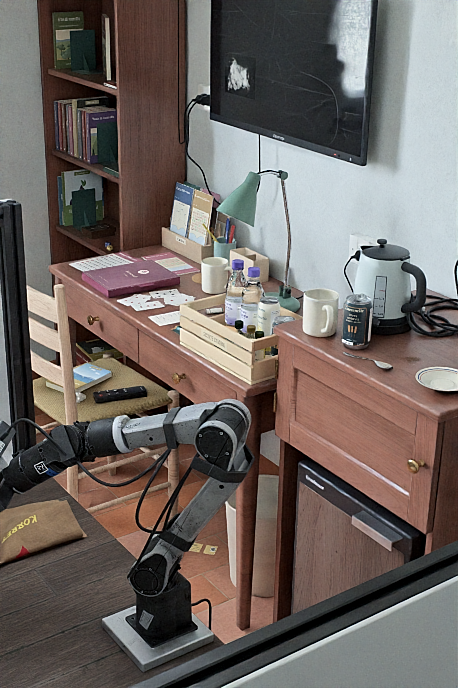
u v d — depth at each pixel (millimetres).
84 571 1893
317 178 3021
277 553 2716
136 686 792
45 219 4052
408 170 2706
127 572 1892
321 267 3094
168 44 3375
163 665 1665
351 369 2248
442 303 2612
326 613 880
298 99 2905
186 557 3161
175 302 3053
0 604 1801
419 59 2591
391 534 2291
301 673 836
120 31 3262
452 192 2594
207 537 3265
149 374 3785
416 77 2612
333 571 2527
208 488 1563
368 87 2668
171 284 3185
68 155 3795
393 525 2304
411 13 2580
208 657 824
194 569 3106
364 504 2380
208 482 1564
